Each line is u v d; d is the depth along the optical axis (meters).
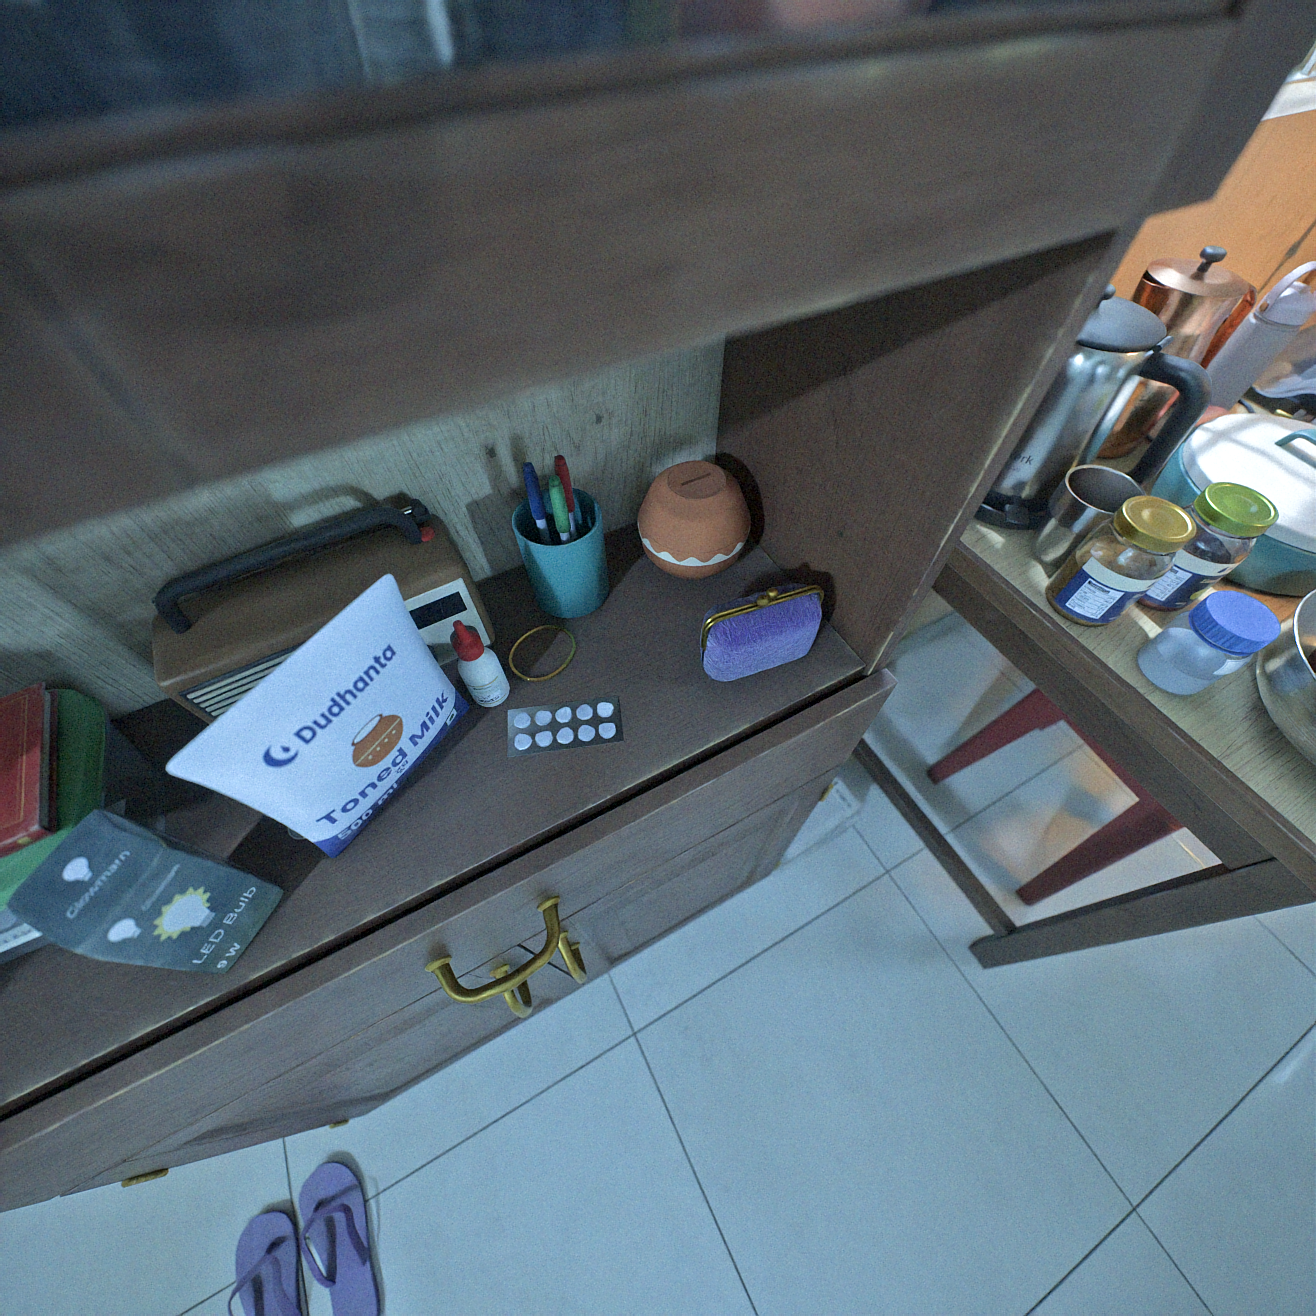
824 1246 0.855
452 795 0.433
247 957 0.370
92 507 0.107
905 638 1.385
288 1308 0.797
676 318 0.138
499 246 0.108
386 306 0.107
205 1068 0.372
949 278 0.291
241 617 0.391
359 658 0.328
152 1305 0.821
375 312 0.107
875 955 1.082
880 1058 0.990
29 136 0.075
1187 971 1.058
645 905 0.703
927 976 1.061
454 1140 0.932
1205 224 0.732
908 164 0.136
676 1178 0.902
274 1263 0.814
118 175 0.080
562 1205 0.885
